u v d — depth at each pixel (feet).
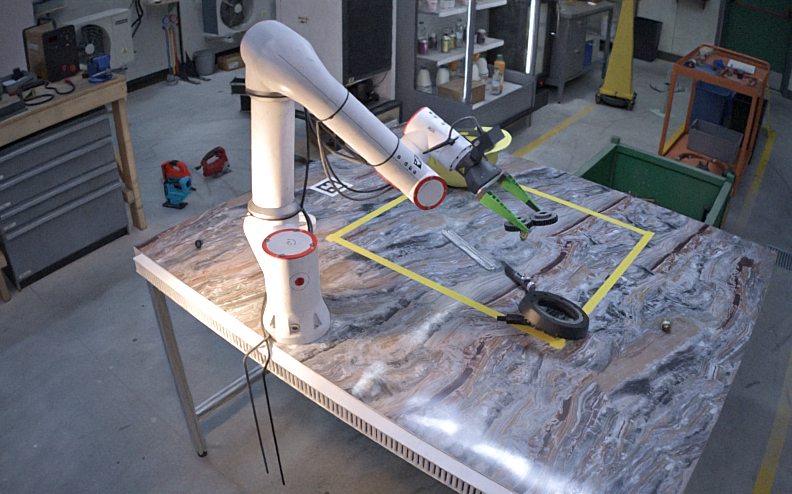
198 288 4.886
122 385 7.878
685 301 4.817
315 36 11.720
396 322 4.591
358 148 3.972
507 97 14.400
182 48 19.750
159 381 8.005
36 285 9.745
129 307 9.364
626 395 3.925
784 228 11.966
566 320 4.316
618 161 10.150
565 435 3.646
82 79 9.773
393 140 4.038
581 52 18.162
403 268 5.190
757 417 7.390
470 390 3.998
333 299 4.813
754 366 8.286
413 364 4.208
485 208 6.095
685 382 4.004
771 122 18.246
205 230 5.658
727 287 4.984
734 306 4.746
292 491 6.610
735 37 22.096
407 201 6.186
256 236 4.427
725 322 4.566
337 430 7.443
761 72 12.653
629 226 5.859
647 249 5.504
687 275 5.143
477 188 4.373
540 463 3.463
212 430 7.329
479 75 14.953
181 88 19.011
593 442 3.586
